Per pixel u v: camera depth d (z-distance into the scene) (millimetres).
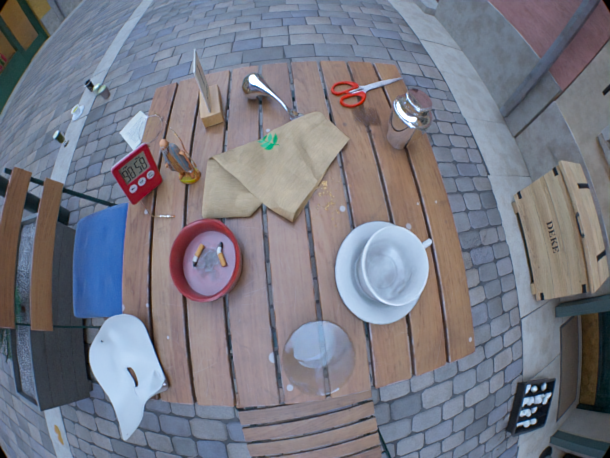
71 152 1215
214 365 287
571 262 717
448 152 1271
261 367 290
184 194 357
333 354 299
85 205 1098
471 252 1099
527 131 1223
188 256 321
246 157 352
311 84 431
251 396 277
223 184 348
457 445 793
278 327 307
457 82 1501
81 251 523
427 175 382
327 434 463
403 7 1868
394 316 302
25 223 646
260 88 375
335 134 378
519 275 1065
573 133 801
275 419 471
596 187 682
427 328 310
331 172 374
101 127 1274
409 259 307
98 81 1448
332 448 451
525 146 1279
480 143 1320
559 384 827
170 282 316
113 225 549
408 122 318
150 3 1929
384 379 289
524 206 1079
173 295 311
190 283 310
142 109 1308
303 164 353
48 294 352
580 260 653
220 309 310
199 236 330
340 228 349
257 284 322
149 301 309
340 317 313
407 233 281
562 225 782
